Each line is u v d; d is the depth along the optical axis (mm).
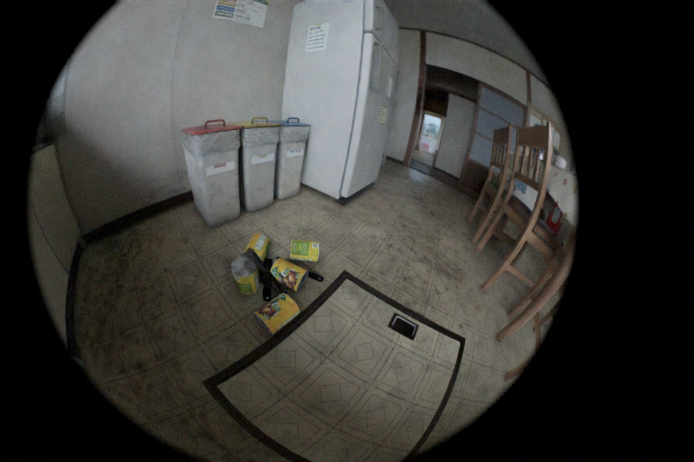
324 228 813
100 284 281
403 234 815
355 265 622
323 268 602
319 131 937
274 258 623
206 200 643
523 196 920
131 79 343
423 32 1121
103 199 452
